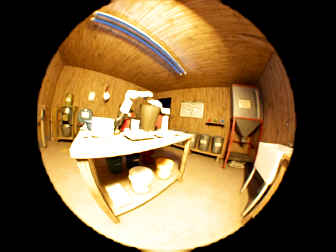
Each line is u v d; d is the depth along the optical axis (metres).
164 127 1.184
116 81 2.381
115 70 1.850
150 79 2.588
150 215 0.386
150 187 0.687
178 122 3.133
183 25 0.529
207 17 0.266
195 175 1.234
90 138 0.273
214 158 2.002
